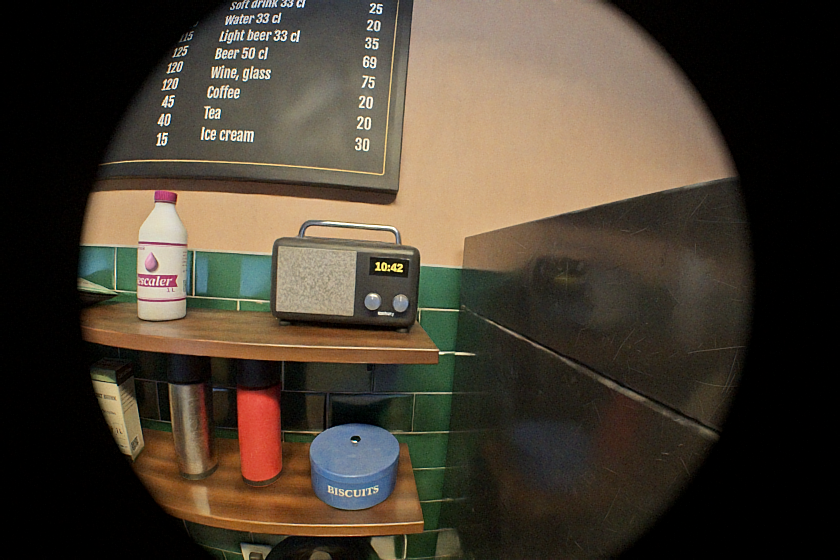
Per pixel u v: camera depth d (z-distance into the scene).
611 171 0.729
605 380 0.235
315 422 0.654
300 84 0.562
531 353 0.352
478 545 0.443
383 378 0.671
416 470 0.702
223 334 0.419
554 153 0.700
